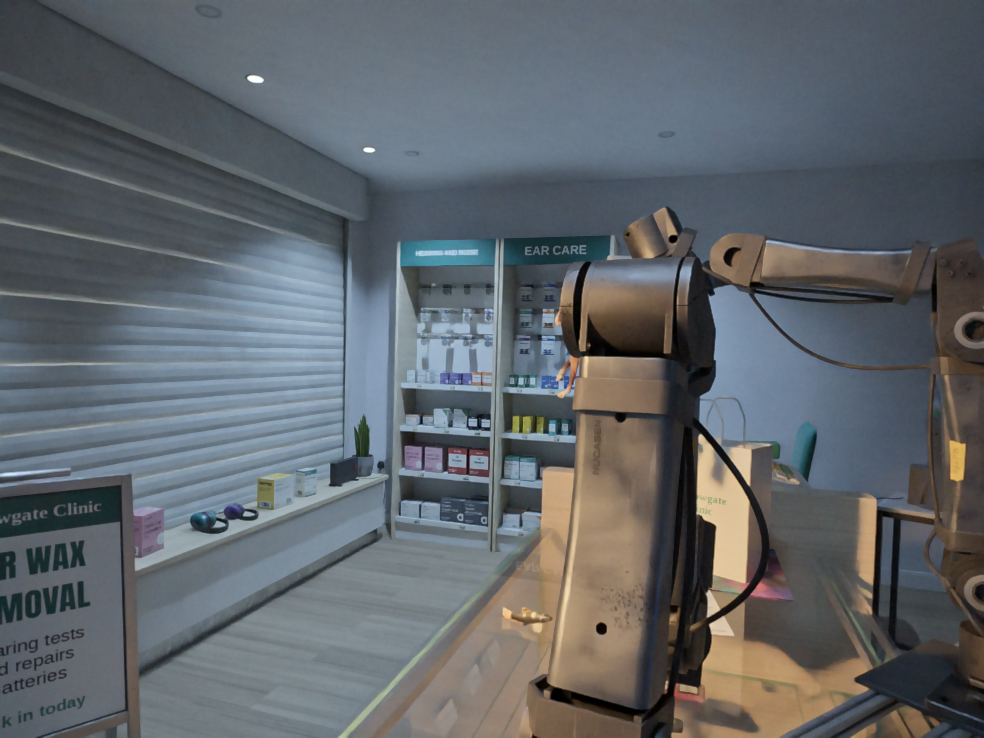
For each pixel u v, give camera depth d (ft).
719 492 3.506
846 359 12.548
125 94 8.303
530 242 13.325
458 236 15.028
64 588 5.602
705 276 2.708
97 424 8.629
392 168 13.482
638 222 2.696
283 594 11.065
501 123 10.638
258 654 8.899
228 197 10.987
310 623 9.939
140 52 8.391
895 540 8.849
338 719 7.401
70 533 5.684
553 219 14.313
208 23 7.580
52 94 7.476
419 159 12.788
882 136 10.752
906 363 12.231
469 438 14.928
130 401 9.116
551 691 1.173
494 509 13.689
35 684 5.382
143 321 9.303
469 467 14.129
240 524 10.074
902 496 8.599
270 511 10.910
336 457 14.235
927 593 11.972
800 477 5.045
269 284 12.012
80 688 5.582
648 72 8.566
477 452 14.069
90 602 5.714
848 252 2.307
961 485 2.151
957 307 2.120
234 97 9.836
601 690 1.137
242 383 11.312
